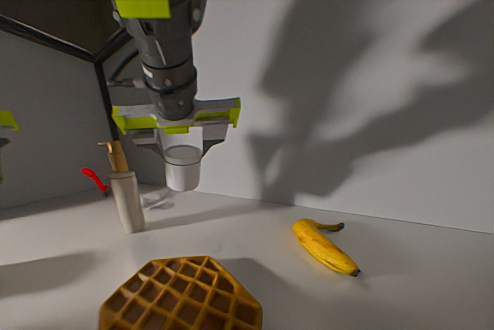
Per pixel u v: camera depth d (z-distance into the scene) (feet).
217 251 0.913
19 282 0.772
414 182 1.025
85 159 2.552
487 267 0.699
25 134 1.955
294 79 1.181
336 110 1.112
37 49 1.890
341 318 0.534
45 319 0.589
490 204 0.892
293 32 1.095
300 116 1.241
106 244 1.049
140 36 0.403
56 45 1.950
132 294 0.606
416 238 0.923
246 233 1.081
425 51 0.837
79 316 0.592
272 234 1.051
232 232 1.104
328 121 1.157
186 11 0.377
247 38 1.255
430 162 0.959
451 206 0.974
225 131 0.734
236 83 1.419
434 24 0.797
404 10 0.830
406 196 1.068
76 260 0.908
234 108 0.655
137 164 2.825
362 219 1.175
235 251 0.904
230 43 1.334
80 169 2.524
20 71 1.820
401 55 0.883
